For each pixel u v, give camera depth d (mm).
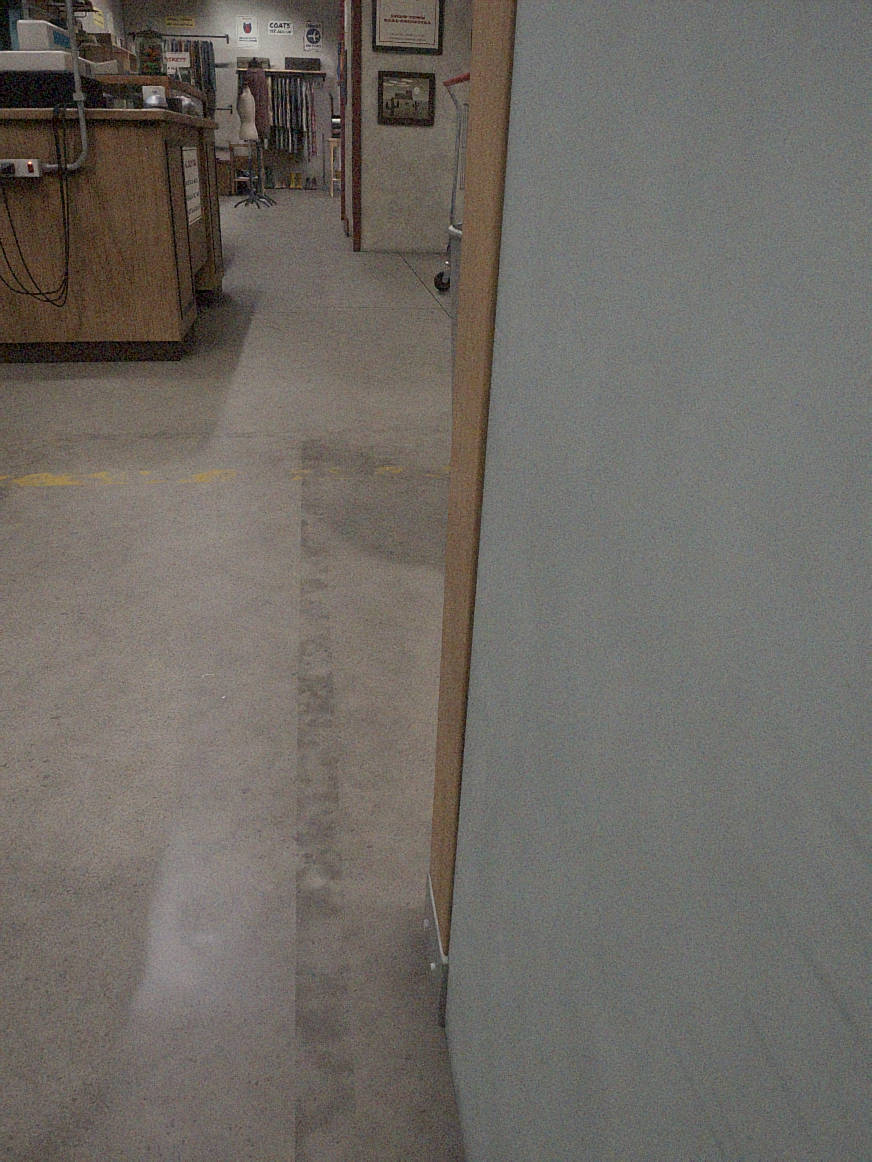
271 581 1353
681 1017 203
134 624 1218
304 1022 674
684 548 196
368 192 5357
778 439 153
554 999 325
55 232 2394
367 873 820
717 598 180
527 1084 376
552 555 310
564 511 293
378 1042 661
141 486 1694
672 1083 209
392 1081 632
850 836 134
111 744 976
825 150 133
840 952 137
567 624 294
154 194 2384
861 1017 131
